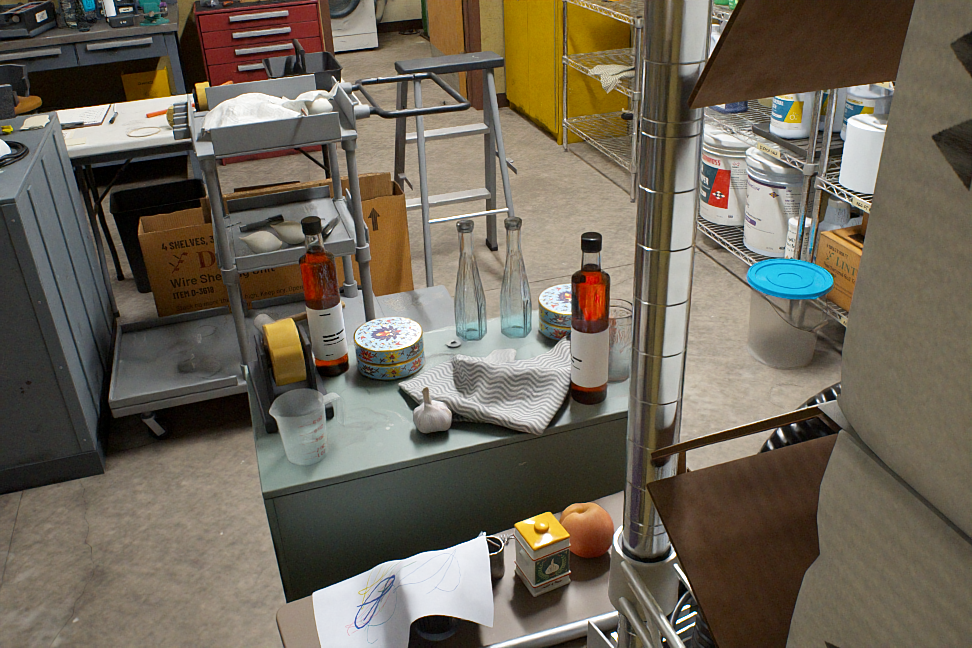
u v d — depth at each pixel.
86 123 3.292
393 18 8.563
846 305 2.869
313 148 5.261
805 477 0.412
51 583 2.192
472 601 1.079
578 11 4.812
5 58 4.233
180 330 2.953
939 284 0.203
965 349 0.198
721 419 2.678
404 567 1.116
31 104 4.131
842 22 0.284
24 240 2.212
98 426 2.646
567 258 3.757
